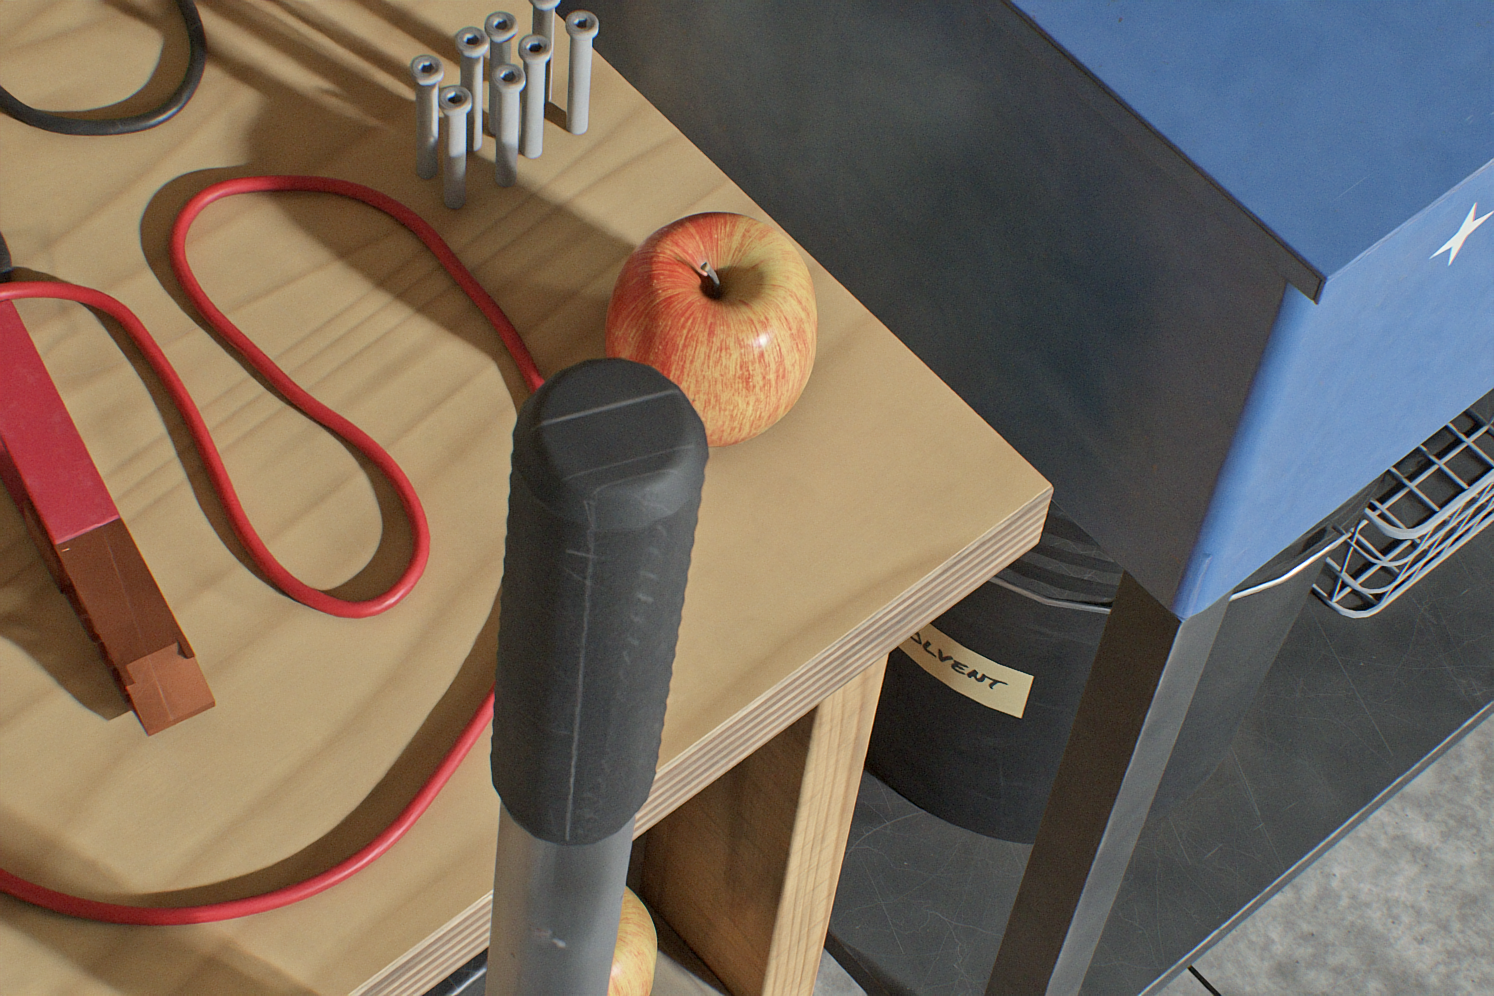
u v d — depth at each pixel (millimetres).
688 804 1412
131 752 1043
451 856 1032
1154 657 1378
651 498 618
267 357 1127
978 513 1122
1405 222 1128
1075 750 1481
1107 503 1332
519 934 794
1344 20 1179
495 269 1164
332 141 1190
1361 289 1186
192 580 1081
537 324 1152
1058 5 1171
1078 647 1677
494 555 1096
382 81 1208
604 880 768
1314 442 1282
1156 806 1876
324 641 1072
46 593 1073
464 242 1169
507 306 1155
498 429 1125
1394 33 1178
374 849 1025
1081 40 1163
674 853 1459
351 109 1199
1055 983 1649
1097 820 1501
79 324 1135
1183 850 1893
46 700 1051
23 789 1032
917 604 1117
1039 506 1135
